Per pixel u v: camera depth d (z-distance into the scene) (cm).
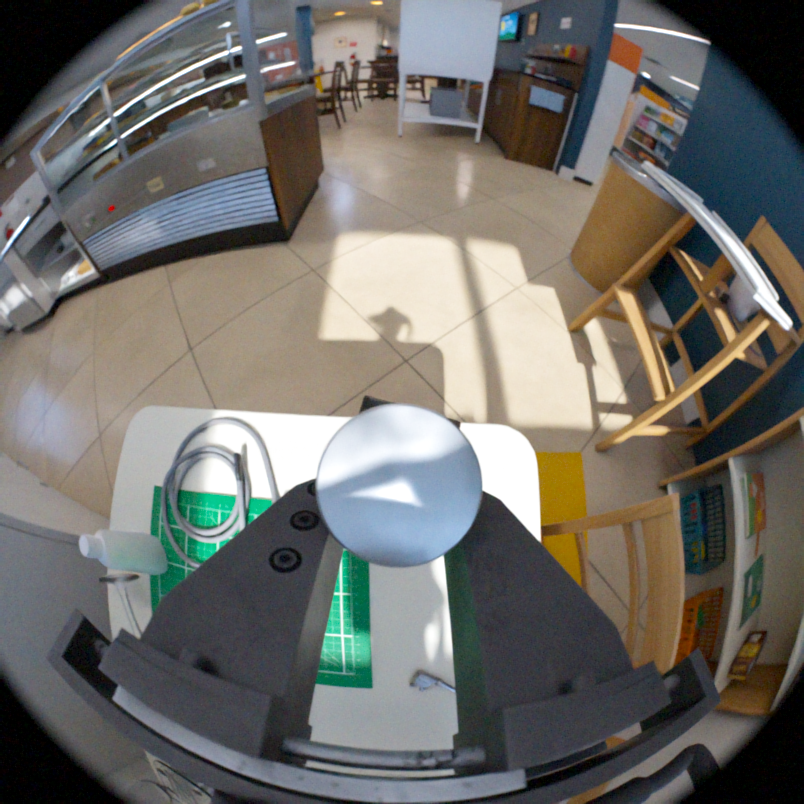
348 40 352.9
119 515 28.9
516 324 107.1
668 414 94.1
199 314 107.8
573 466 85.0
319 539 7.1
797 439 29.2
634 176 64.4
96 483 75.6
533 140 164.5
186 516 30.0
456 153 185.4
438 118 184.3
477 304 110.3
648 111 158.7
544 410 93.1
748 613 25.8
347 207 139.1
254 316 106.4
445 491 7.0
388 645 25.8
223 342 101.5
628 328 111.3
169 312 109.2
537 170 184.3
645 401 96.1
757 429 50.8
